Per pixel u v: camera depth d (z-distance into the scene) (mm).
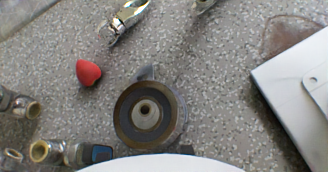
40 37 351
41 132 311
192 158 69
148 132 245
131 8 308
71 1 354
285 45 266
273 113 252
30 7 366
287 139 243
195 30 296
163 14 313
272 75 246
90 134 294
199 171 63
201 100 273
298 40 264
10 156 275
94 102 304
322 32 245
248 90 264
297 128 228
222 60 279
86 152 233
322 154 218
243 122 257
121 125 253
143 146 241
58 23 349
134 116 252
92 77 292
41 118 316
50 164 256
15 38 361
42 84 329
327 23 262
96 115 299
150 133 245
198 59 286
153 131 244
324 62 233
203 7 297
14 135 319
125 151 279
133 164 65
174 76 288
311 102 231
